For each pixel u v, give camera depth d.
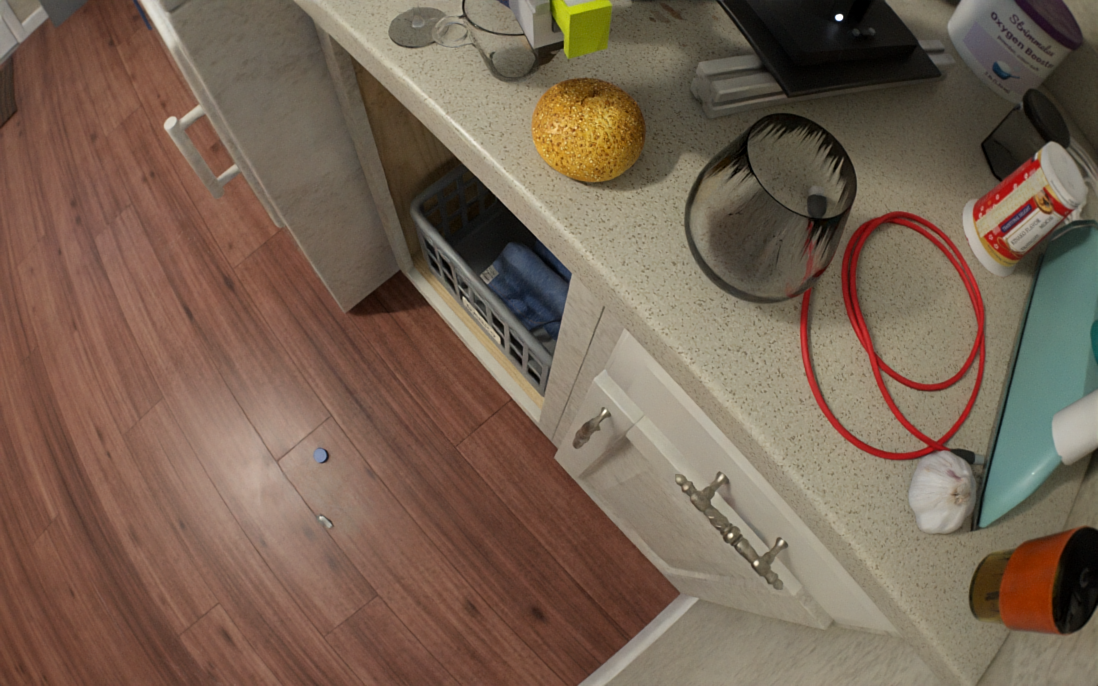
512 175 0.375
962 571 0.298
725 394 0.335
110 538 1.090
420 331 1.298
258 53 0.602
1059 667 0.208
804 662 0.542
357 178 0.947
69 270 1.309
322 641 1.066
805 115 0.407
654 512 0.745
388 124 0.829
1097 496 0.295
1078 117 0.448
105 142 1.455
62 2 1.604
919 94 0.430
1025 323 0.353
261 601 1.083
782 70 0.373
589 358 0.607
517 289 1.146
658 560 0.977
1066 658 0.208
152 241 1.346
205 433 1.196
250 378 1.244
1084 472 0.320
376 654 1.066
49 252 1.325
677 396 0.430
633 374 0.476
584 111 0.351
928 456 0.304
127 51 1.591
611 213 0.369
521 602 1.120
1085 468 0.321
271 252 1.346
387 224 1.019
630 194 0.374
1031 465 0.274
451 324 1.156
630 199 0.373
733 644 0.742
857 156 0.398
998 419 0.326
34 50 1.637
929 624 0.287
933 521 0.283
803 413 0.332
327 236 1.008
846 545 0.311
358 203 1.004
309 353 1.270
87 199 1.386
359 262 1.155
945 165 0.404
